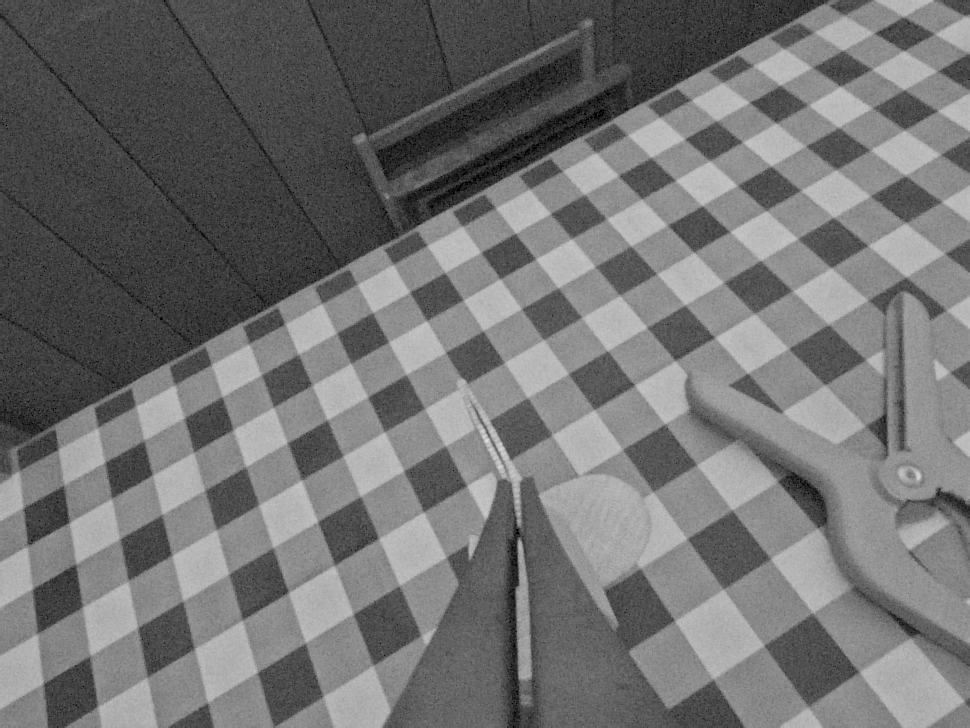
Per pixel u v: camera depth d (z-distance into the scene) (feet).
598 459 1.329
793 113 1.694
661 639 1.145
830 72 1.742
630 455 1.321
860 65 1.734
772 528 1.202
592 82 2.875
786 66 1.784
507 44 3.158
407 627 1.235
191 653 1.287
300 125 2.957
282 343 1.631
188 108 2.652
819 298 1.417
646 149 1.728
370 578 1.295
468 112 3.365
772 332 1.397
